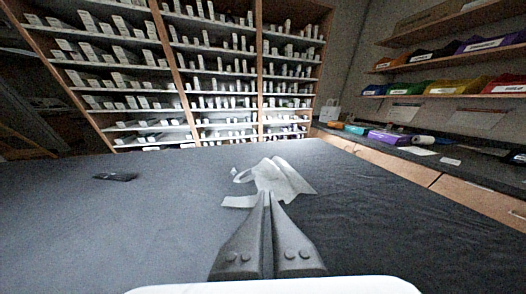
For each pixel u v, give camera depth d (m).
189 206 0.400
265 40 0.844
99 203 0.406
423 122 0.969
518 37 0.526
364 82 1.325
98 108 0.764
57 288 0.227
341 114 1.468
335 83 1.497
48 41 0.616
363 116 1.388
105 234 0.316
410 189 0.493
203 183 0.508
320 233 0.326
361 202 0.427
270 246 0.296
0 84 1.650
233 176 0.556
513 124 0.665
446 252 0.290
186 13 0.861
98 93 0.823
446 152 0.648
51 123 2.209
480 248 0.299
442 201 0.436
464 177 0.480
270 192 0.129
